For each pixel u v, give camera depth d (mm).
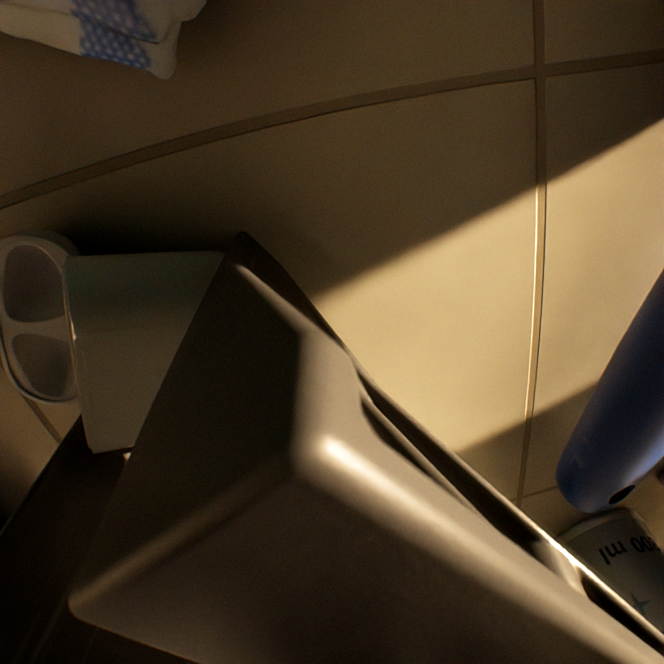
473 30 76
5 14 59
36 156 79
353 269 101
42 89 73
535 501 162
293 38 74
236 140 83
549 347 120
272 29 73
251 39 74
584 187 96
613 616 57
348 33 75
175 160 84
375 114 83
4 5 58
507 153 90
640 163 94
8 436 116
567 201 97
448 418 130
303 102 81
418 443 70
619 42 79
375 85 80
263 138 84
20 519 69
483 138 88
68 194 84
